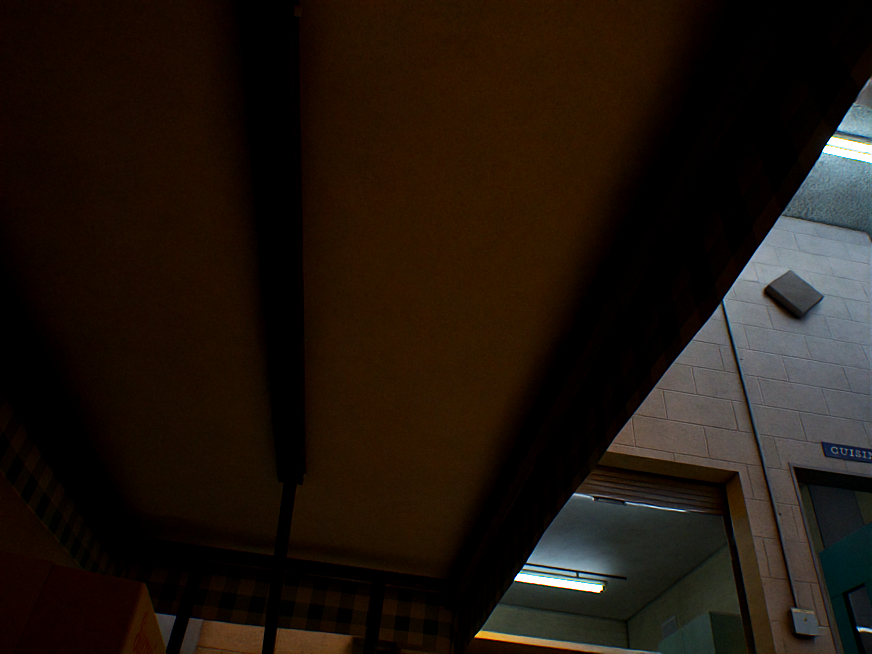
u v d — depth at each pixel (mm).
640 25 490
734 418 3672
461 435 968
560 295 720
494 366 831
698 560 6281
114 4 510
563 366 769
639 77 521
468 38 509
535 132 567
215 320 807
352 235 678
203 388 928
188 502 1237
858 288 4536
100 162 633
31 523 1139
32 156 633
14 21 527
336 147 596
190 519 1300
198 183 643
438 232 664
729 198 545
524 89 537
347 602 1478
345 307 767
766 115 504
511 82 534
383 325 786
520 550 1067
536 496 1011
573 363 729
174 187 649
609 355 774
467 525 1212
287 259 680
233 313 793
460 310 753
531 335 777
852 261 4713
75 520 1189
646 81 523
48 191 667
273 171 594
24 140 619
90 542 1271
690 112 517
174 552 1317
